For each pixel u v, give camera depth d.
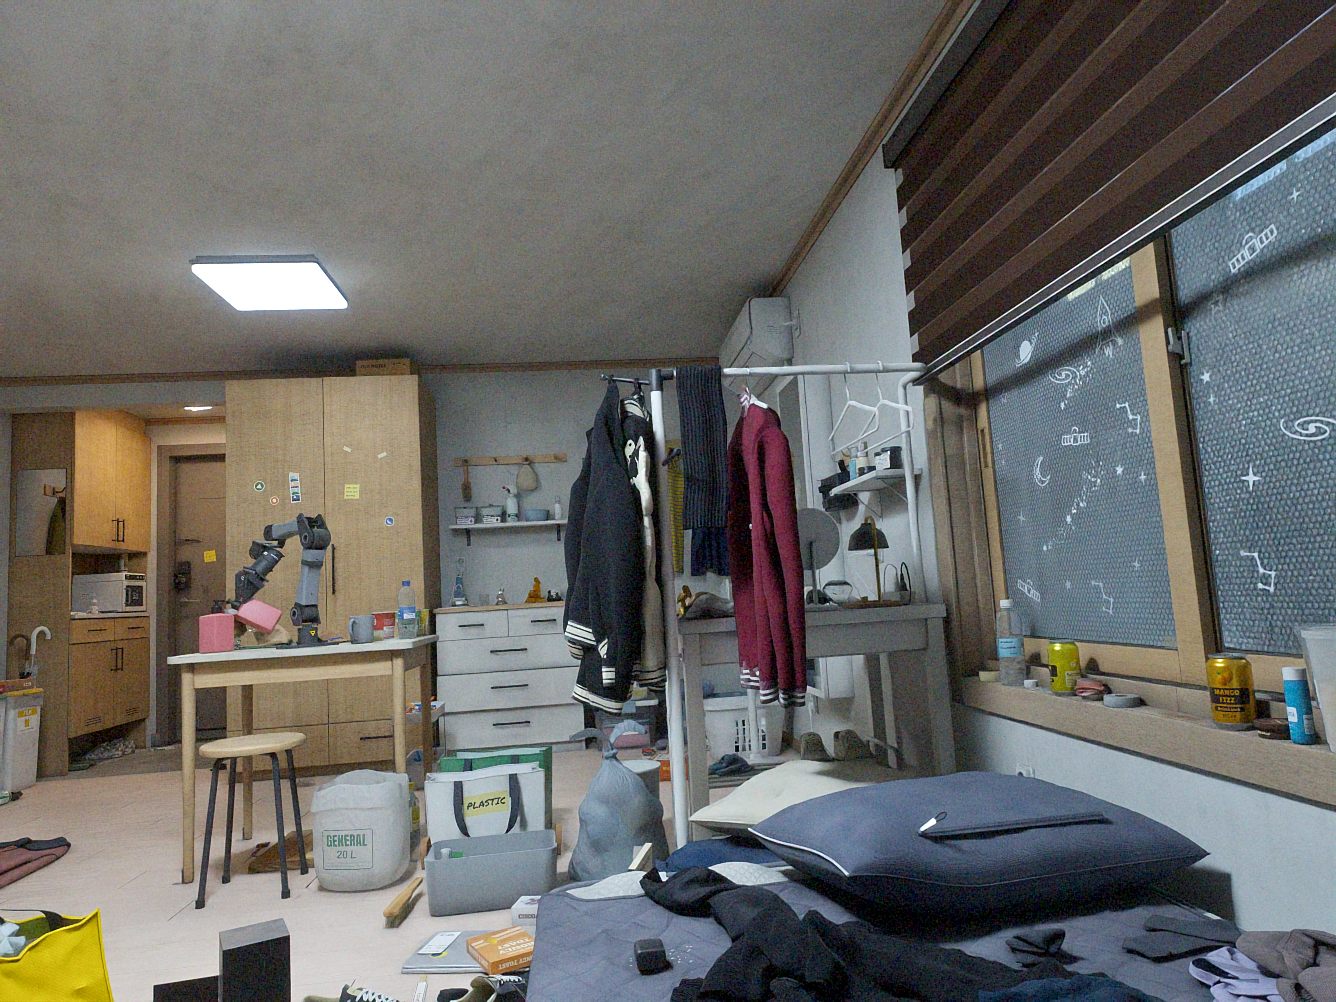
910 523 2.518
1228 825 1.456
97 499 5.491
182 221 3.213
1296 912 1.324
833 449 3.525
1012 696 2.137
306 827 3.424
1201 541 1.656
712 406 2.285
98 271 3.616
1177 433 1.677
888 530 2.968
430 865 2.347
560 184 3.107
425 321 4.499
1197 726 1.498
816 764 2.305
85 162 2.766
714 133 2.825
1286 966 1.052
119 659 5.661
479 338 4.841
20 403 5.056
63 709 5.095
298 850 2.981
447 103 2.564
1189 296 1.757
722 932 1.425
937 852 1.381
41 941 1.265
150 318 4.207
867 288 3.060
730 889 1.518
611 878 1.707
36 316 4.087
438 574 5.123
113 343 4.543
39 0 2.045
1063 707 1.912
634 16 2.230
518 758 3.030
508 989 1.723
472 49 2.323
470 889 2.355
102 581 5.781
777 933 1.197
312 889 2.644
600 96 2.577
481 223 3.385
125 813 3.886
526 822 2.700
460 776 2.848
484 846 2.560
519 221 3.388
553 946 1.422
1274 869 1.363
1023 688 2.113
